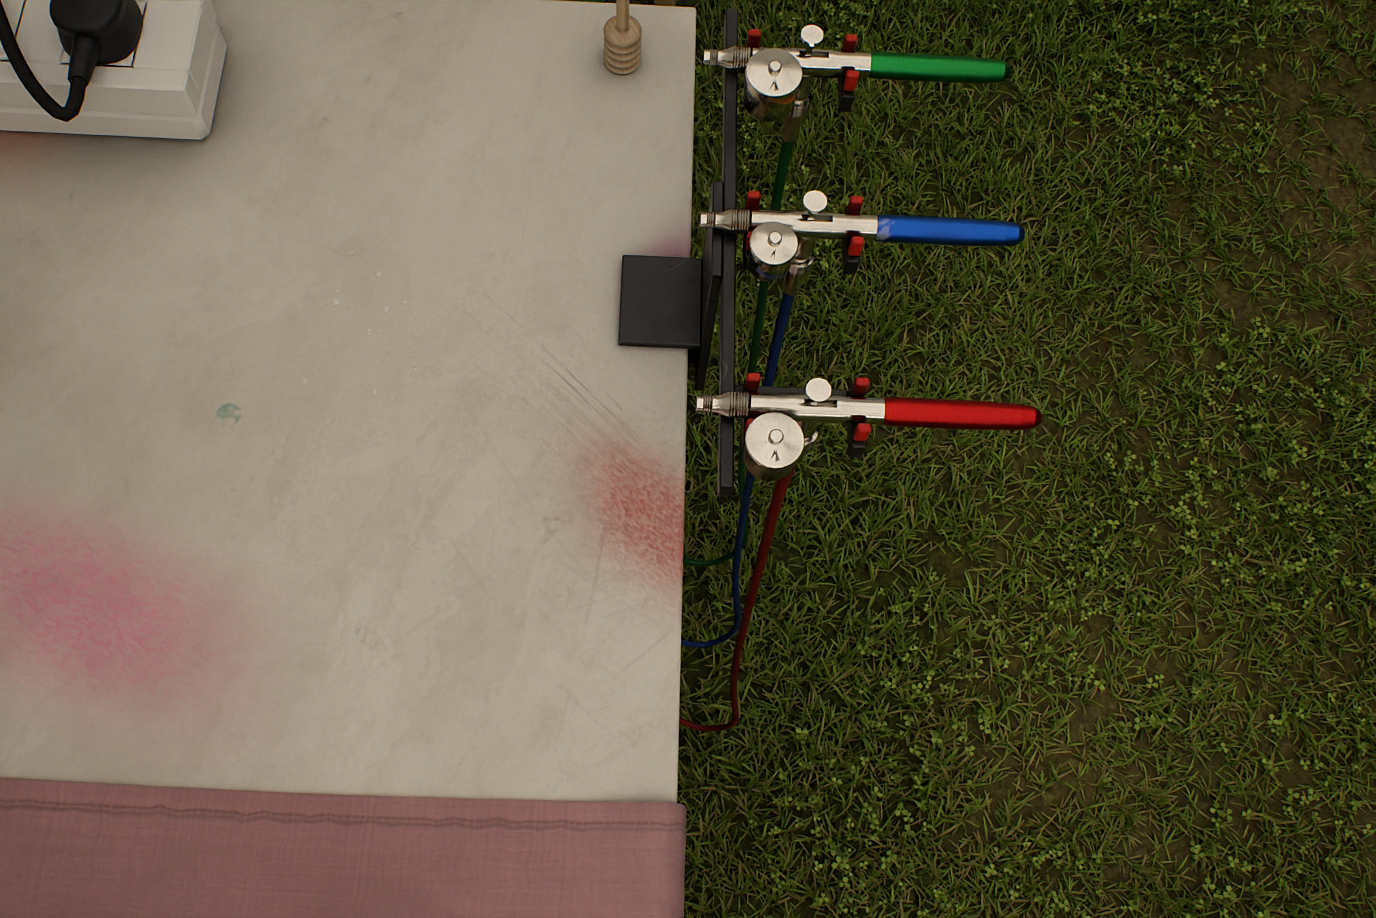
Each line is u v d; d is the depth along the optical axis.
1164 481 1.444
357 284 0.638
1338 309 1.520
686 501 1.407
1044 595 1.387
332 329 0.628
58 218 0.645
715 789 1.287
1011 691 1.347
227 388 0.614
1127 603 1.374
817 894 1.247
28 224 0.643
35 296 0.628
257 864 0.533
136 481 0.594
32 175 0.653
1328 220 1.586
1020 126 1.619
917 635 1.365
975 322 1.511
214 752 0.550
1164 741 1.332
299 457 0.602
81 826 0.535
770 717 1.306
